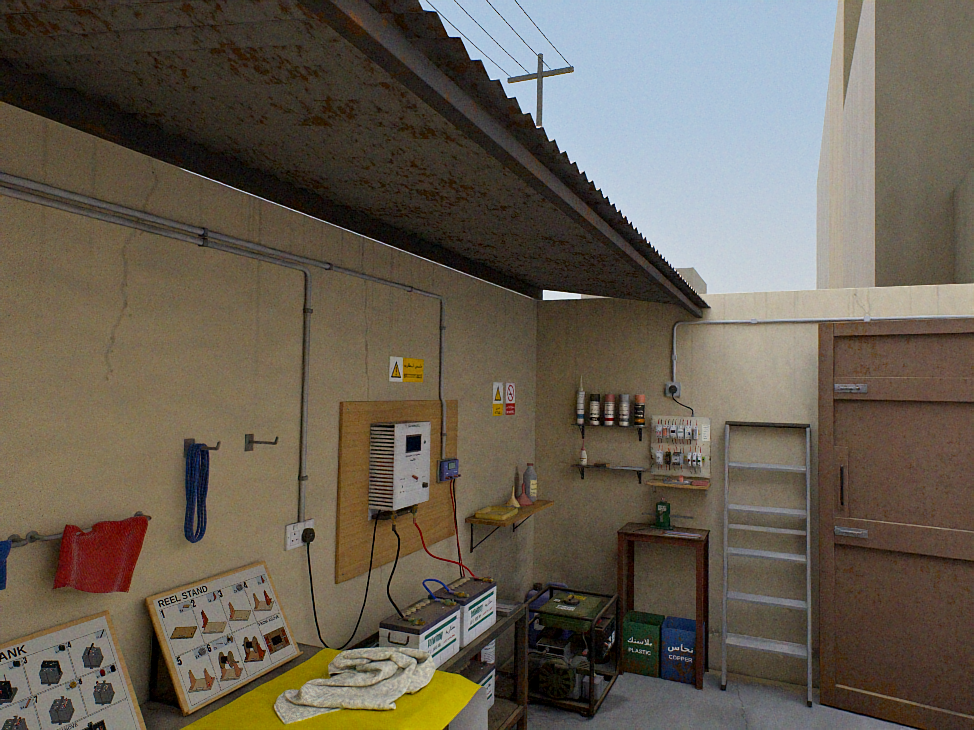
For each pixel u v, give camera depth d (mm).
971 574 3407
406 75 1030
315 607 2532
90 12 1171
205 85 1414
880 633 3610
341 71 1247
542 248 2880
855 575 3685
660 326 4382
